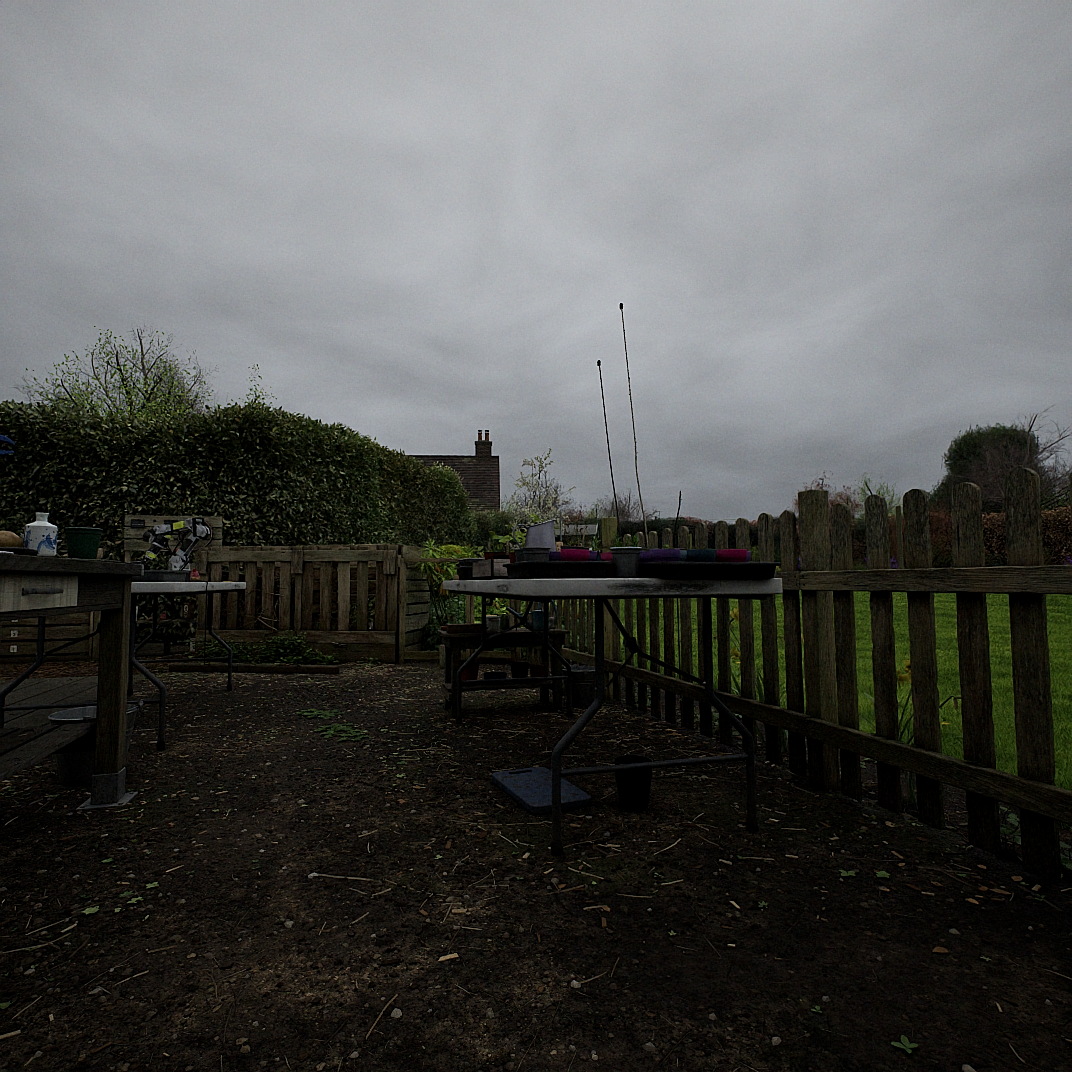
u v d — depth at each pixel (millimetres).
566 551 1764
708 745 2847
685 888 1534
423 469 13912
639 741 2926
